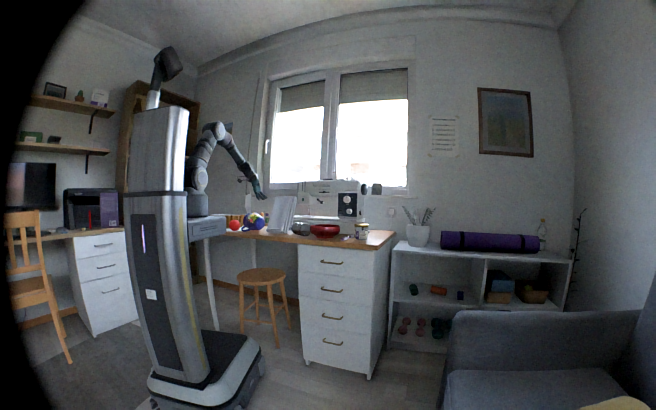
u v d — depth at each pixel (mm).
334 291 992
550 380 478
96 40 810
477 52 1353
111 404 507
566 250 1346
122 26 915
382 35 1505
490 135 1401
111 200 1044
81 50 720
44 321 681
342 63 1652
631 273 732
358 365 1044
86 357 667
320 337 1079
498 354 593
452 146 1486
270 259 1943
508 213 1438
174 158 542
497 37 1294
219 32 1456
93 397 479
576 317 535
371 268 976
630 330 466
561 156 1294
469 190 1491
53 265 804
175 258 560
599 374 444
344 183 1200
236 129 1919
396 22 1459
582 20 827
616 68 697
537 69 1254
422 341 1316
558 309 1072
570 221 1322
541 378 495
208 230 766
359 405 884
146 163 512
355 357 1043
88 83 905
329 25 1554
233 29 1463
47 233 619
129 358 829
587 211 1141
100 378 600
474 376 554
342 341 1048
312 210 1790
